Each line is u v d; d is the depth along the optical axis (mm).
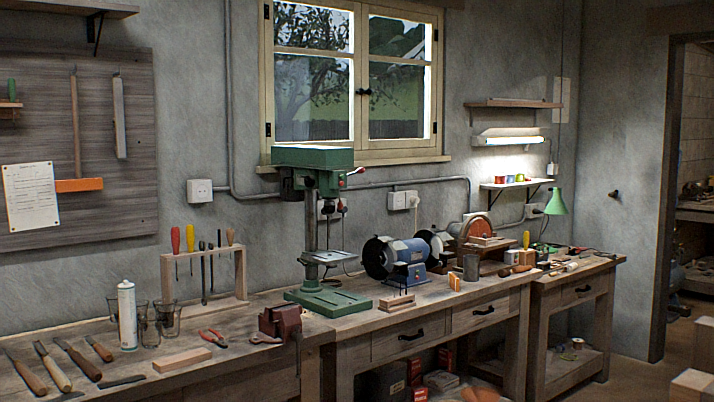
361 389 2954
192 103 2222
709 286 5003
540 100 3518
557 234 4041
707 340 829
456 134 3238
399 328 2300
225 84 2304
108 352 1686
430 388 3053
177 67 2169
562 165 3996
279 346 1832
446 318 2487
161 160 2165
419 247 2607
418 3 2979
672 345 4129
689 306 5001
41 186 1877
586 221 4090
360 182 2814
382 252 2523
